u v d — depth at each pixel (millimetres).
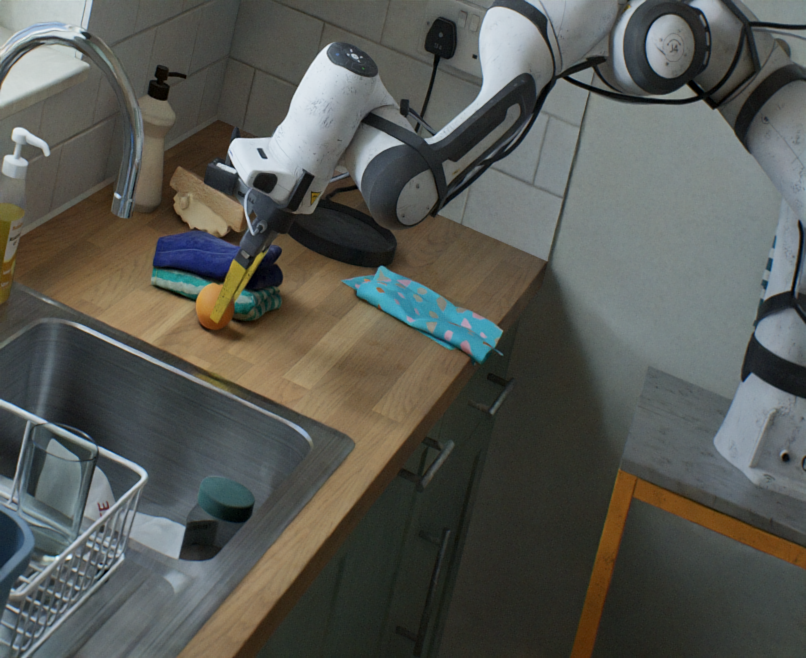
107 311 3020
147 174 3375
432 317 3347
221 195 3377
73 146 3286
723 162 3658
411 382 3118
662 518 3769
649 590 3793
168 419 2920
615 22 3085
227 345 3039
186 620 2350
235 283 3007
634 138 3698
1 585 1828
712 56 3092
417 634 3397
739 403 3235
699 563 3760
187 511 2923
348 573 2917
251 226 2964
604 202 3728
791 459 3194
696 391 3441
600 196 3728
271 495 2673
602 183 3724
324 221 3548
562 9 3039
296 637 2749
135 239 3286
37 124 3128
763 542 3095
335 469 2794
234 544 2533
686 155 3675
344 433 2887
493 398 3734
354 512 2736
